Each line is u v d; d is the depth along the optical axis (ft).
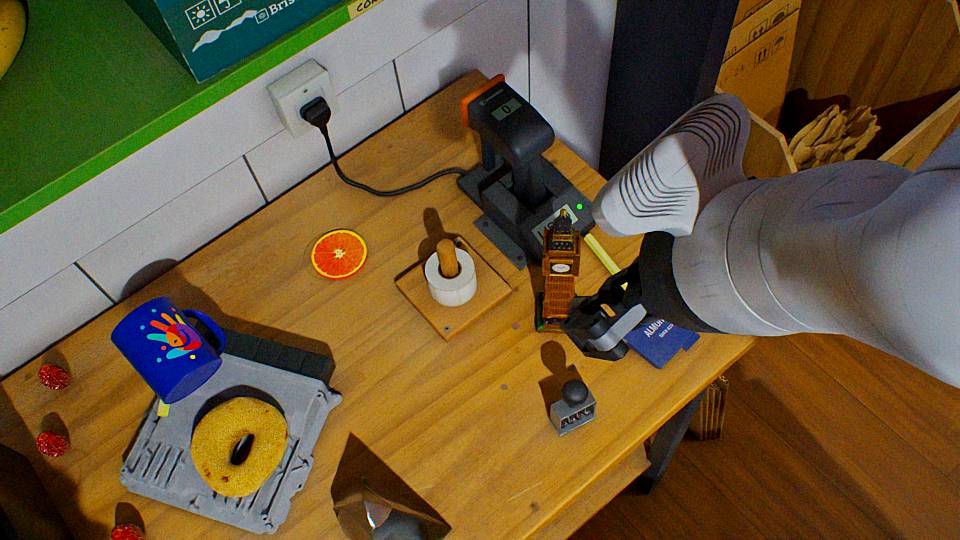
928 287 0.746
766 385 6.227
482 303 3.531
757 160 5.136
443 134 4.057
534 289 3.605
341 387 3.447
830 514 5.743
